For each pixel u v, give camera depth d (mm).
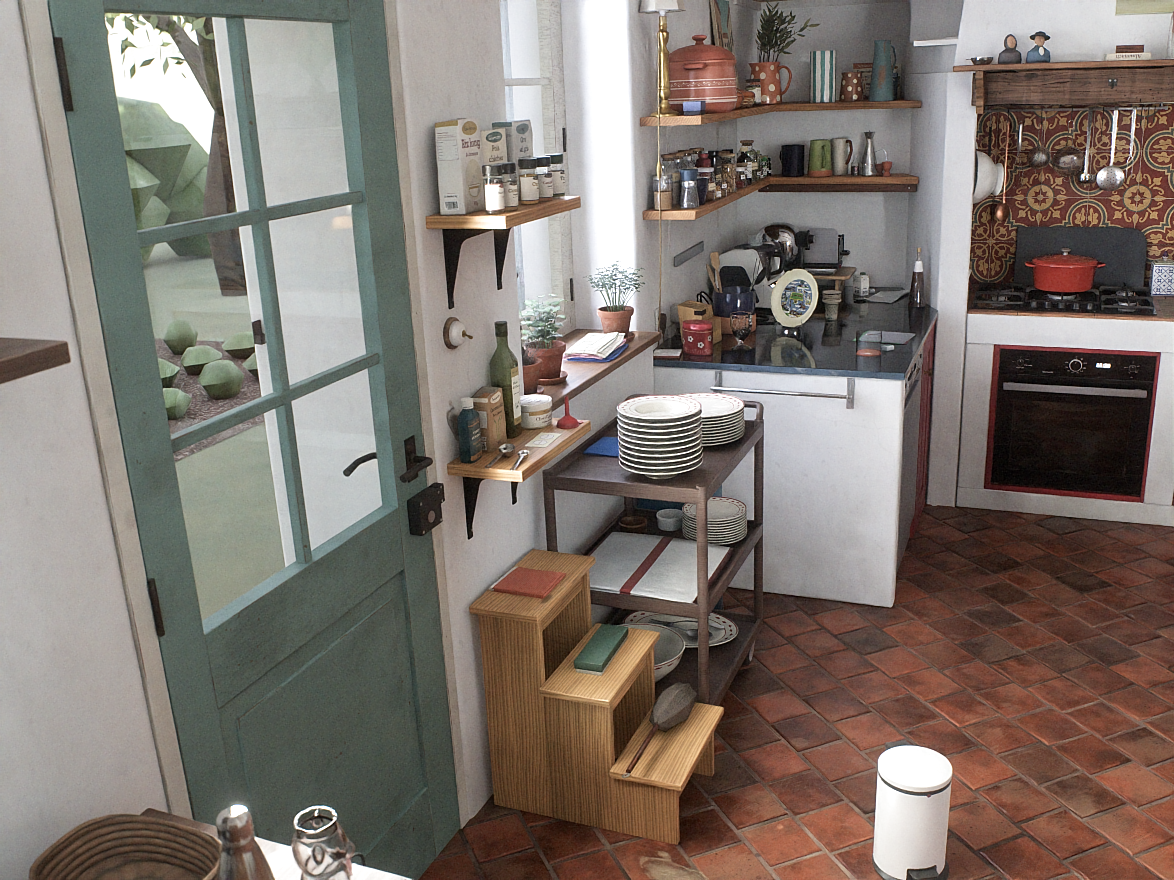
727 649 3471
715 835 2807
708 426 3211
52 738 1607
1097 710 3263
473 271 2685
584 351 3543
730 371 3918
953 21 4818
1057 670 3495
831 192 5142
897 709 3328
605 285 3719
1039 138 4819
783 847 2750
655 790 2749
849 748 3145
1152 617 3796
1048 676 3459
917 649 3671
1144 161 4687
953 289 4579
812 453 3892
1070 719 3232
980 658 3594
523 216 2462
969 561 4320
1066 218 4876
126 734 1745
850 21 5325
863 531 3907
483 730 2936
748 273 4728
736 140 5229
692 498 2889
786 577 4076
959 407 4719
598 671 2801
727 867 2689
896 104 4739
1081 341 4448
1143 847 2670
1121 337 4384
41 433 1550
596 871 2696
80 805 1666
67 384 1585
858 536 3920
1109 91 4130
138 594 1754
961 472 4799
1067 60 4177
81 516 1629
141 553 1753
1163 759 3010
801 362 3870
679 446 2956
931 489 4873
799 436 3891
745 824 2842
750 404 3468
